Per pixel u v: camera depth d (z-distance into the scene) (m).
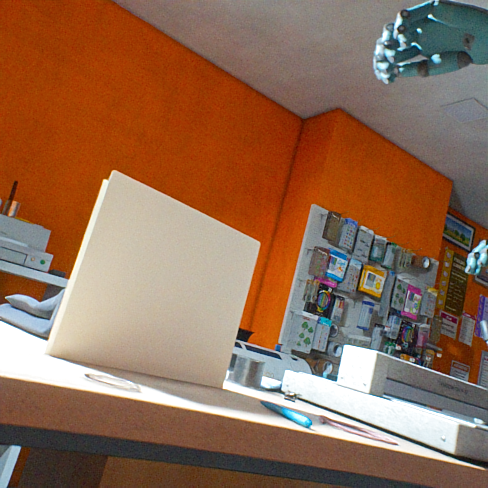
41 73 3.129
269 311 3.774
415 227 4.370
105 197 0.675
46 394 0.432
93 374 0.536
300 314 3.432
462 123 3.700
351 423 0.863
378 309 4.085
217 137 3.792
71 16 3.240
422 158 4.387
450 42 0.650
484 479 0.759
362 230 3.778
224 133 3.826
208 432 0.514
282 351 3.526
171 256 0.750
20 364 0.498
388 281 3.899
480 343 5.490
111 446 0.522
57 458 1.140
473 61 0.648
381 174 4.161
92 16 3.312
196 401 0.571
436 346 5.098
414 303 4.090
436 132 3.911
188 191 3.645
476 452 0.794
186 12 3.292
